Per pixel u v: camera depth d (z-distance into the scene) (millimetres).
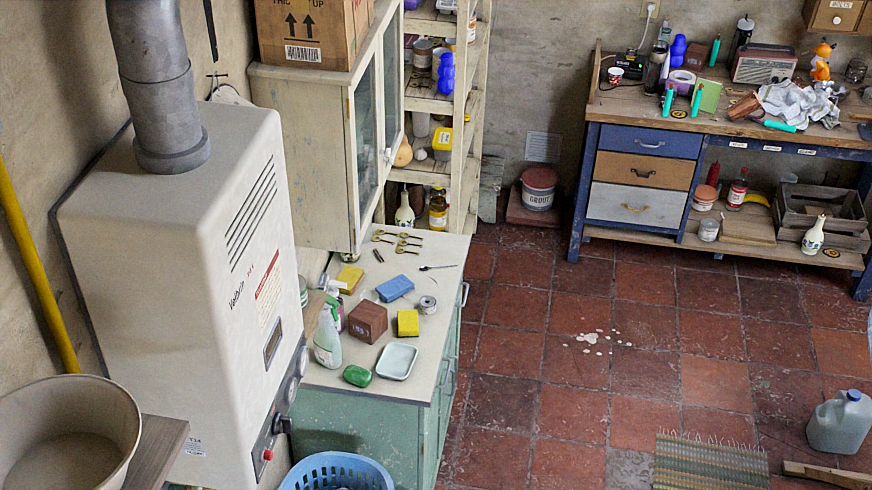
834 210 4261
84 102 1329
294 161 2116
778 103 3700
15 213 1155
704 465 3380
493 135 4568
